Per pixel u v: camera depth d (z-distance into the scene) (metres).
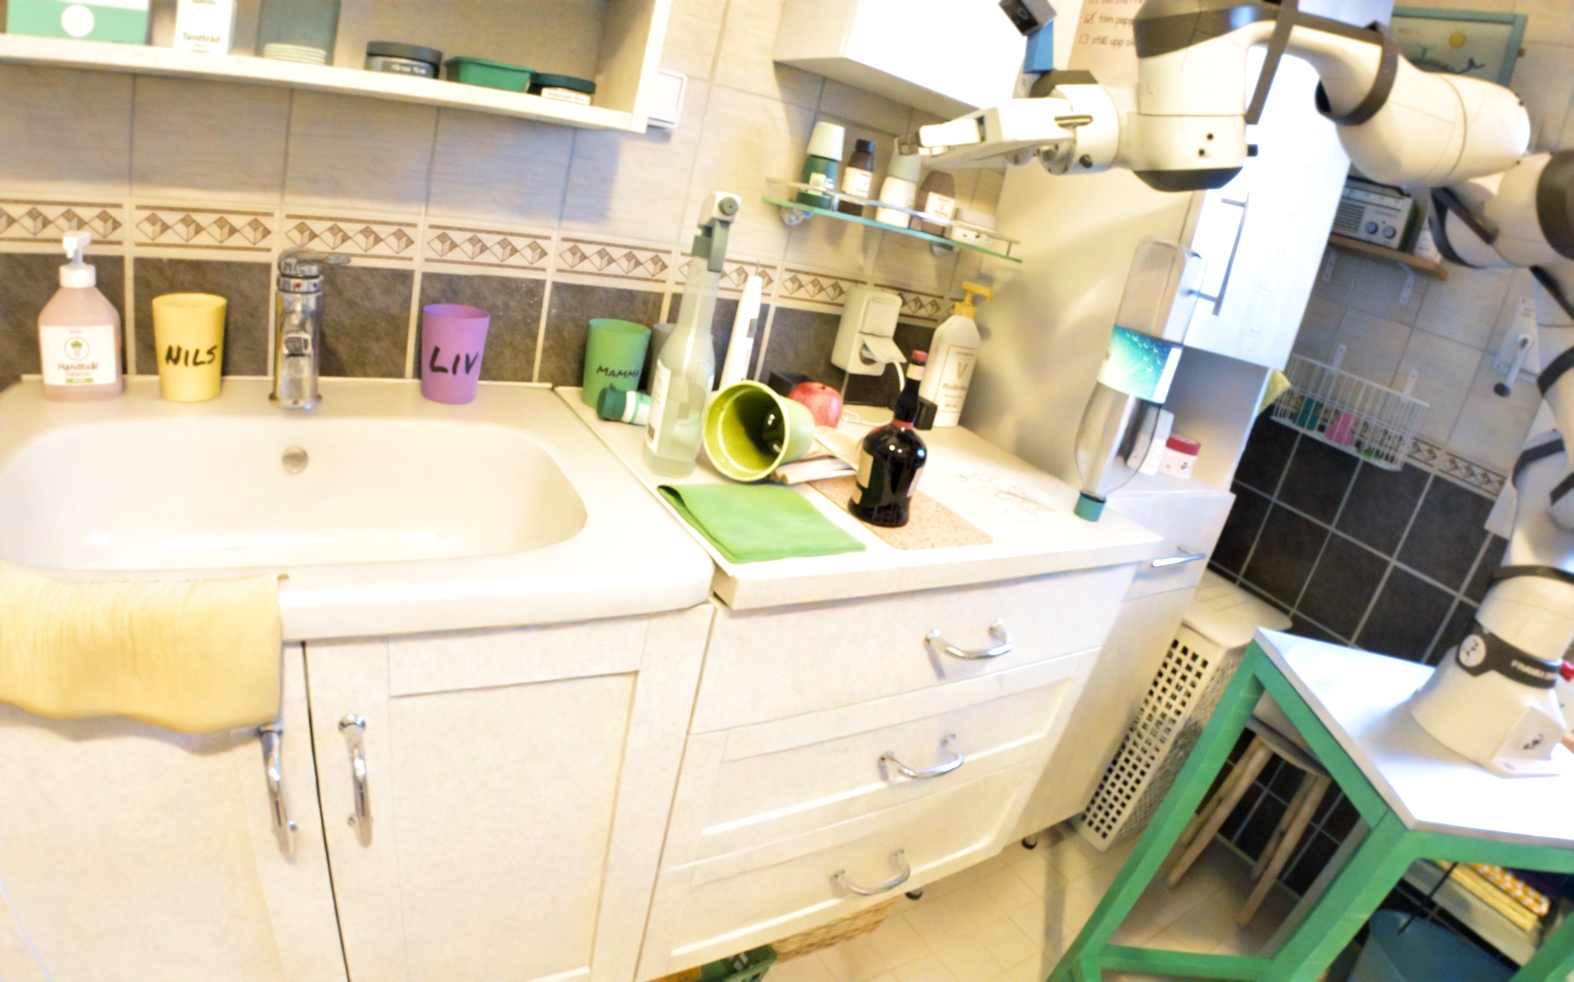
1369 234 1.309
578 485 0.695
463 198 0.807
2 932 0.425
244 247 0.712
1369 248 1.295
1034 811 1.377
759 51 0.889
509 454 0.789
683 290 0.988
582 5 0.759
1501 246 0.600
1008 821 1.100
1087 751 1.376
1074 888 1.486
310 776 0.511
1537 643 0.670
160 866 0.483
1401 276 1.335
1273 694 0.883
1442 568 1.292
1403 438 1.274
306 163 0.709
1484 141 0.546
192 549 0.666
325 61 0.663
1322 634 1.510
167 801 0.468
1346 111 0.591
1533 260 0.584
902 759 0.881
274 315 0.758
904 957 1.269
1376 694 0.831
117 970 0.496
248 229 0.707
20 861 0.423
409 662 0.515
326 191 0.731
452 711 0.558
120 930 0.484
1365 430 1.424
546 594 0.528
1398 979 1.078
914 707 0.831
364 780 0.488
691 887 0.798
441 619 0.496
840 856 0.916
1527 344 1.095
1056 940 1.347
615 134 0.856
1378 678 0.877
